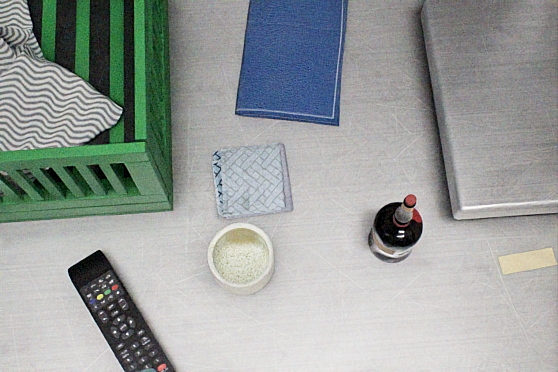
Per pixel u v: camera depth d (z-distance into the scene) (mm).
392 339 921
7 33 1011
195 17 1078
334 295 939
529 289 946
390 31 1075
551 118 953
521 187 919
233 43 1064
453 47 987
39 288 937
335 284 944
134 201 922
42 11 1064
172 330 921
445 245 964
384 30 1075
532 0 1014
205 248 958
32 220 963
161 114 943
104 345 914
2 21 1052
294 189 988
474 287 945
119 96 1019
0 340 914
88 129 981
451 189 939
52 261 950
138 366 885
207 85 1040
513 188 918
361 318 930
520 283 948
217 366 907
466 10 1007
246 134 1015
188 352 912
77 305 930
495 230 972
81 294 914
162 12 1013
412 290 943
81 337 917
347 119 1025
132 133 1000
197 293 938
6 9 1060
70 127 982
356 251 960
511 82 970
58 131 986
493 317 932
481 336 924
